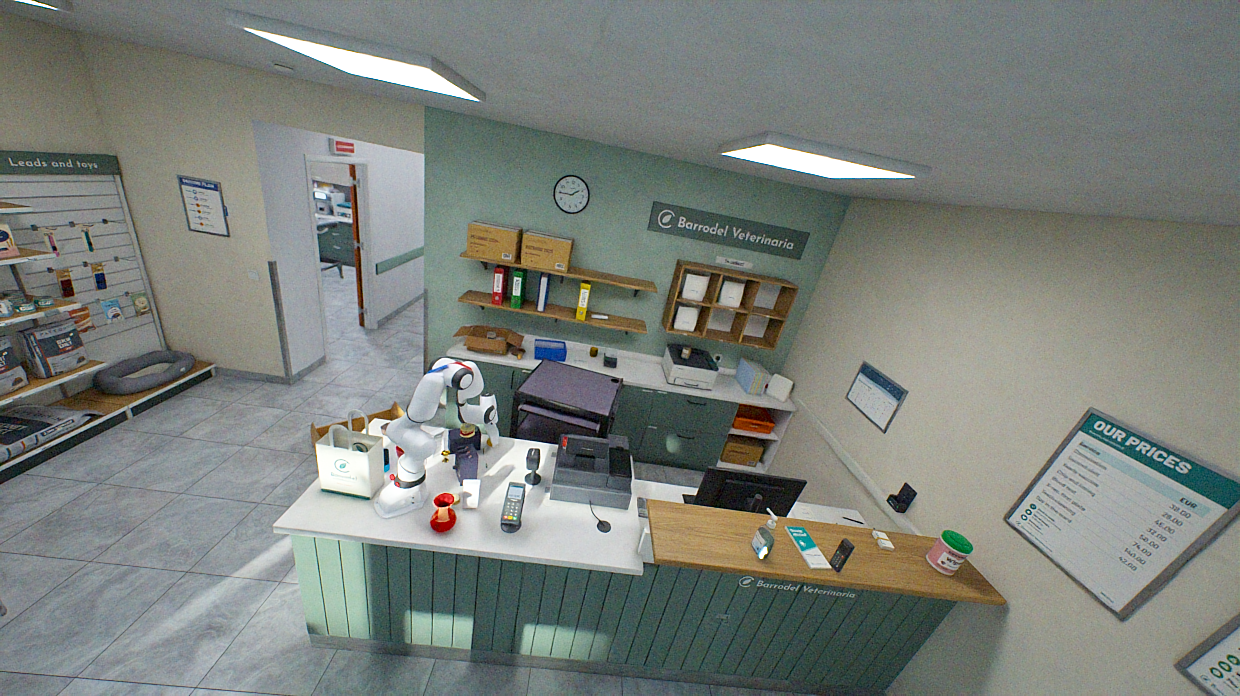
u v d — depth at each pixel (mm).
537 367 2934
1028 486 1701
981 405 1960
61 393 2956
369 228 4751
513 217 3265
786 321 3665
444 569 1756
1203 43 404
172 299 3499
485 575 1775
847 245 3194
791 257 3415
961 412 2052
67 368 2687
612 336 3700
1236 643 1143
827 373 3174
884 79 667
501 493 1943
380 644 1974
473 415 2033
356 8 881
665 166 3128
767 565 1632
